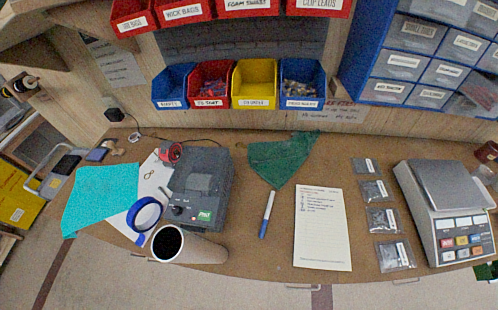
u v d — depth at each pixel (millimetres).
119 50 398
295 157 479
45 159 709
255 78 439
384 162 468
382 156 485
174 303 856
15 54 265
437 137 510
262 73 424
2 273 780
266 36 353
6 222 901
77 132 794
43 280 837
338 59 372
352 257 308
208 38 368
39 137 1437
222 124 620
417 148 493
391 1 169
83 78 482
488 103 177
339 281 281
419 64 239
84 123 712
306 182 449
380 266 285
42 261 942
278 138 573
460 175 317
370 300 777
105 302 816
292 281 293
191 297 885
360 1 248
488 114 265
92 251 1059
